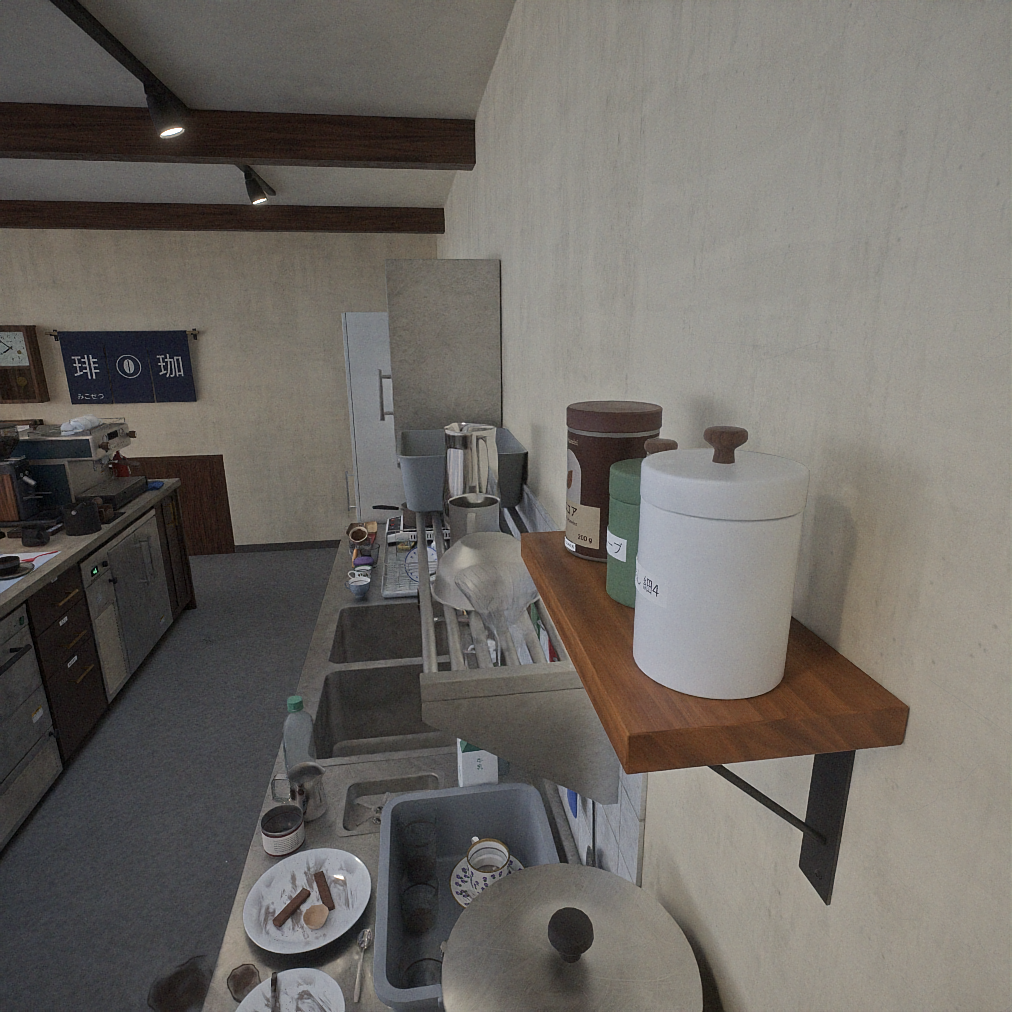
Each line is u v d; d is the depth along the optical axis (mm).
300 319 4927
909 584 343
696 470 338
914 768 346
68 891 2204
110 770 2791
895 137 337
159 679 3490
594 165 857
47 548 2865
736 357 511
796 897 465
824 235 398
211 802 2602
